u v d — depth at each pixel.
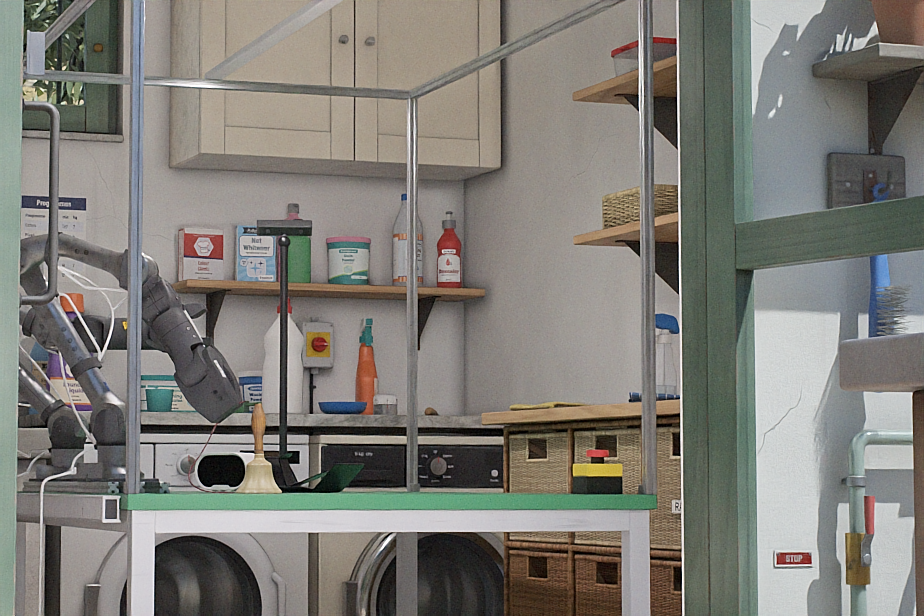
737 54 3.159
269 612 5.515
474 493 4.406
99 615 5.390
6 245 2.356
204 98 5.912
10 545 2.332
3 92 2.369
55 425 4.669
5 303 2.351
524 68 6.089
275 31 4.738
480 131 6.159
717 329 3.156
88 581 5.424
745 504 3.108
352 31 6.061
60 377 5.623
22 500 4.640
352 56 6.056
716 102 3.180
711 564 3.144
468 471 5.738
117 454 4.249
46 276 6.044
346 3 6.062
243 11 5.973
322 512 3.955
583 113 5.742
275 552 5.581
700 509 3.227
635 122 5.473
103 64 6.183
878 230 2.891
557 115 5.886
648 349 4.149
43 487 4.678
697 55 3.277
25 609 5.375
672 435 4.362
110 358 6.084
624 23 5.544
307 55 6.022
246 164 6.112
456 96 6.152
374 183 6.370
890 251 2.884
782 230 3.049
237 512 3.911
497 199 6.230
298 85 5.344
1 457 2.338
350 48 6.056
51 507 4.341
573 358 5.752
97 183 6.110
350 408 5.810
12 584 2.329
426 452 5.705
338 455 5.628
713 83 3.187
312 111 6.014
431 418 5.721
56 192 2.400
